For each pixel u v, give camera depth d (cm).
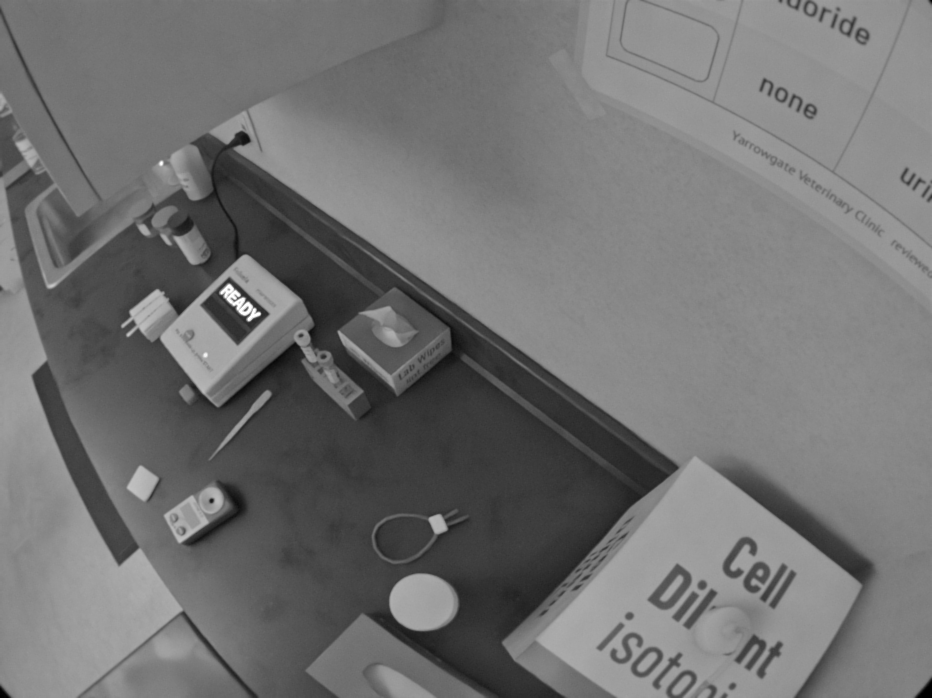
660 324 46.3
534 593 61.8
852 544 42.5
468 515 67.3
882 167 20.5
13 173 128.1
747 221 31.4
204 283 92.5
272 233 98.9
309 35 29.4
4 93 16.0
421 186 59.7
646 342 49.8
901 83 16.1
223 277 82.1
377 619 56.7
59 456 164.4
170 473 71.4
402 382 76.5
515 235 53.5
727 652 32.8
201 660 55.1
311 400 78.4
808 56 19.6
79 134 21.7
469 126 45.8
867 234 24.1
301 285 91.0
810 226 27.5
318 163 75.7
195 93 26.3
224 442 73.9
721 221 33.2
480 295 68.7
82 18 16.9
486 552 65.3
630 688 33.7
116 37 19.4
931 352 24.4
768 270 32.7
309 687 54.2
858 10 15.1
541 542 65.7
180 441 74.5
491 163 47.7
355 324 77.6
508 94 39.2
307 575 63.4
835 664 32.9
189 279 93.3
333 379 71.2
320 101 61.3
